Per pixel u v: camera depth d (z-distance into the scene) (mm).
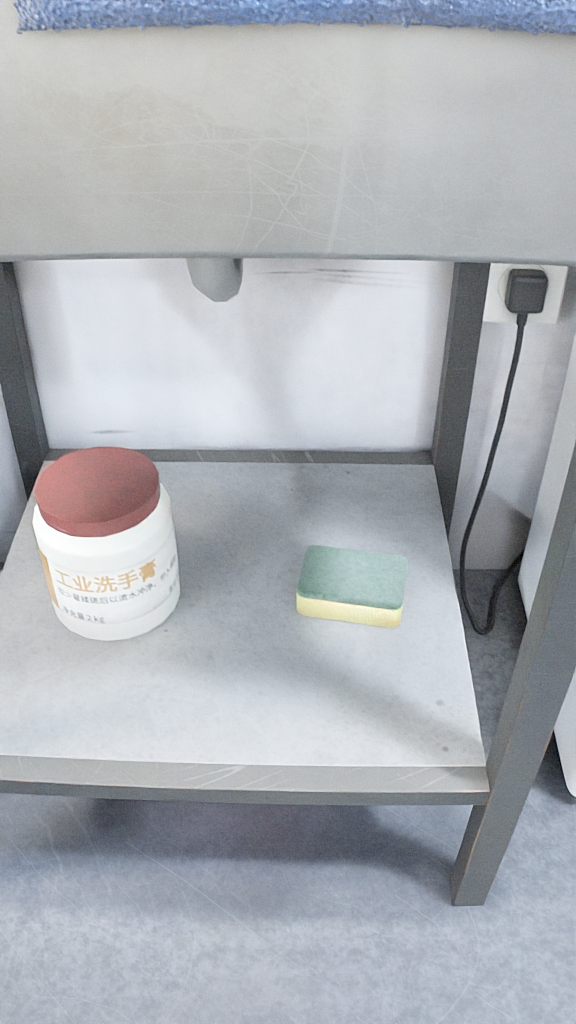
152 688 719
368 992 706
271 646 754
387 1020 686
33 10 295
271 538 862
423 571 825
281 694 714
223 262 628
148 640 760
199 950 737
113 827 834
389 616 758
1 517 1079
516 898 770
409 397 947
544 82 313
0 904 767
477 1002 695
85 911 765
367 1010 694
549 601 503
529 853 805
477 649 1009
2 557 1125
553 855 802
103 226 359
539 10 287
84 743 676
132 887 784
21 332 874
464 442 984
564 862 796
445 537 862
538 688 551
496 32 302
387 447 992
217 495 915
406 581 814
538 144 329
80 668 735
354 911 765
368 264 847
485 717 933
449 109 322
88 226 359
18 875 791
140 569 717
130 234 361
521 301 793
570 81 312
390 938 744
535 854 804
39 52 311
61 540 698
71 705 705
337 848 816
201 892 781
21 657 744
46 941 741
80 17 294
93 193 349
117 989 708
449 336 856
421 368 923
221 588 809
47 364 932
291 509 897
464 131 328
